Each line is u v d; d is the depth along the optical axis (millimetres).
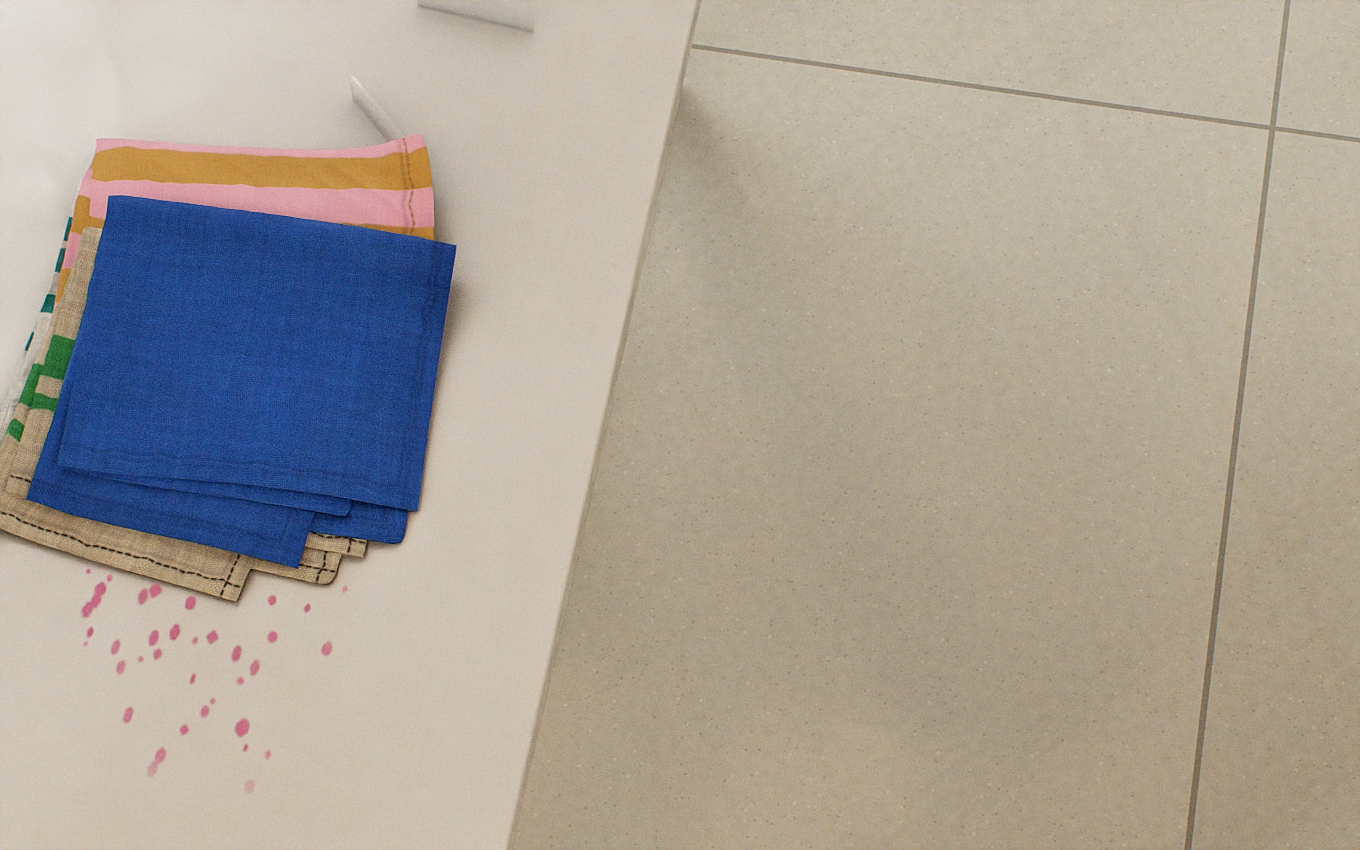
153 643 1204
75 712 1192
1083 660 2054
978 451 2126
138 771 1180
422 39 1337
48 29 1339
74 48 1334
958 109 2256
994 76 2269
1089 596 2075
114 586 1216
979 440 2130
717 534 2097
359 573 1219
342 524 1224
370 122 1317
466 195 1300
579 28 1339
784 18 2294
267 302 1254
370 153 1297
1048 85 2266
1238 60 2276
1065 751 2024
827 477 2117
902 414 2139
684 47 1335
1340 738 2028
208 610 1211
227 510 1222
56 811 1173
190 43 1336
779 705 2039
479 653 1203
